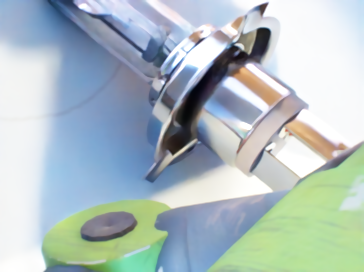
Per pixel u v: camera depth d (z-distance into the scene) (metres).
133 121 0.190
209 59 0.158
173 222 0.077
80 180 0.175
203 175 0.192
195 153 0.194
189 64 0.161
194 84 0.159
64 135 0.179
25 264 0.160
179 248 0.075
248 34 0.182
